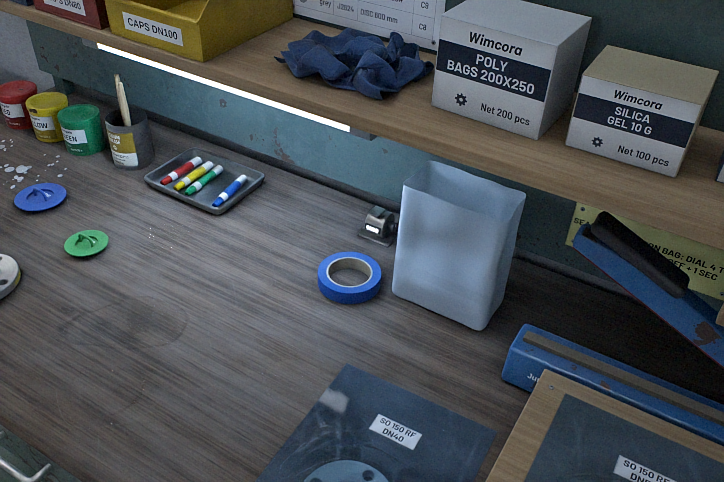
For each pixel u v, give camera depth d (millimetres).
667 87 794
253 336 1101
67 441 934
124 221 1330
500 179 1155
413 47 1038
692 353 1106
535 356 1003
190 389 1012
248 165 1506
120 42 1105
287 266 1241
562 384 952
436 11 1053
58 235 1288
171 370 1039
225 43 1067
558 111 921
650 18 900
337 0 1137
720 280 1037
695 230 756
